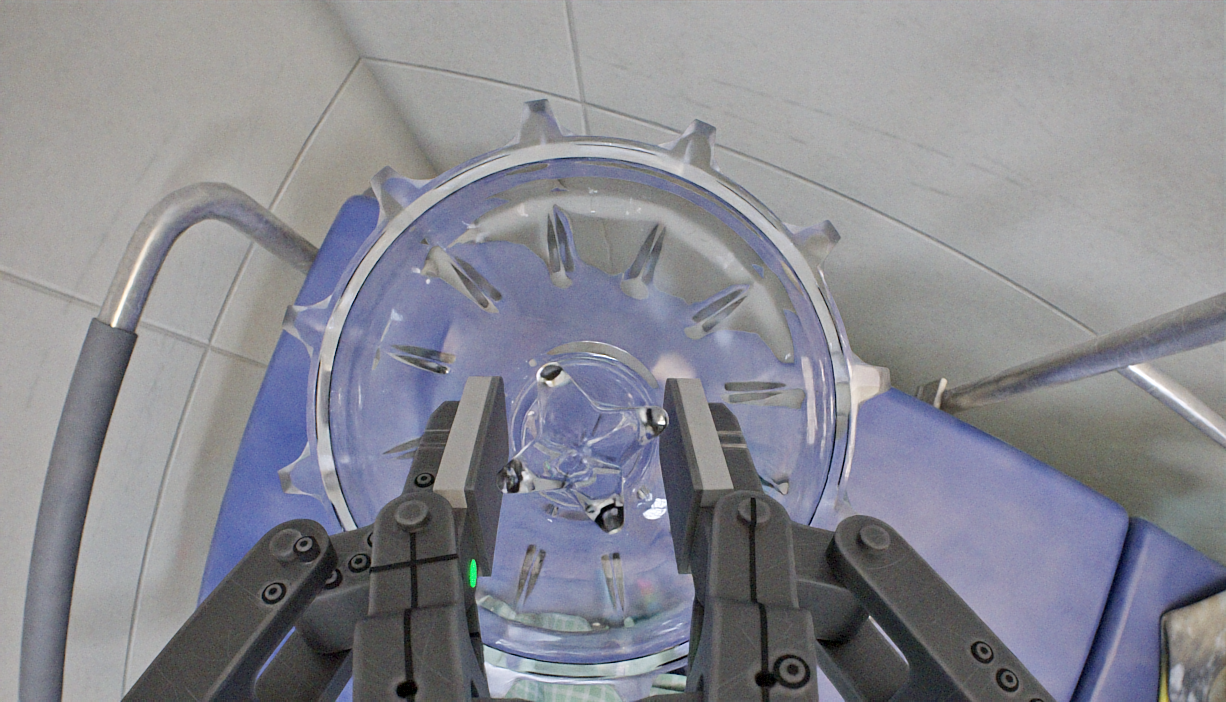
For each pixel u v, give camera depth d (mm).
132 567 394
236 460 322
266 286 467
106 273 281
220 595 59
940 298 532
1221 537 733
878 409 334
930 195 386
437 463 91
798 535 86
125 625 396
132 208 280
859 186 417
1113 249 329
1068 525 335
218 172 346
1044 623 332
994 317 514
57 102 185
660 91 390
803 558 82
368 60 437
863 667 84
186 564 474
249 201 277
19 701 197
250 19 291
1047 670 331
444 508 77
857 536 80
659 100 402
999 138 294
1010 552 333
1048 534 334
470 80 442
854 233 489
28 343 234
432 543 71
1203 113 186
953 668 63
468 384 104
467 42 385
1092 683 336
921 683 67
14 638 263
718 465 91
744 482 95
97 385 213
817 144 387
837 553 79
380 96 492
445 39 386
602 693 269
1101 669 335
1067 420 656
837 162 398
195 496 464
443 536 72
